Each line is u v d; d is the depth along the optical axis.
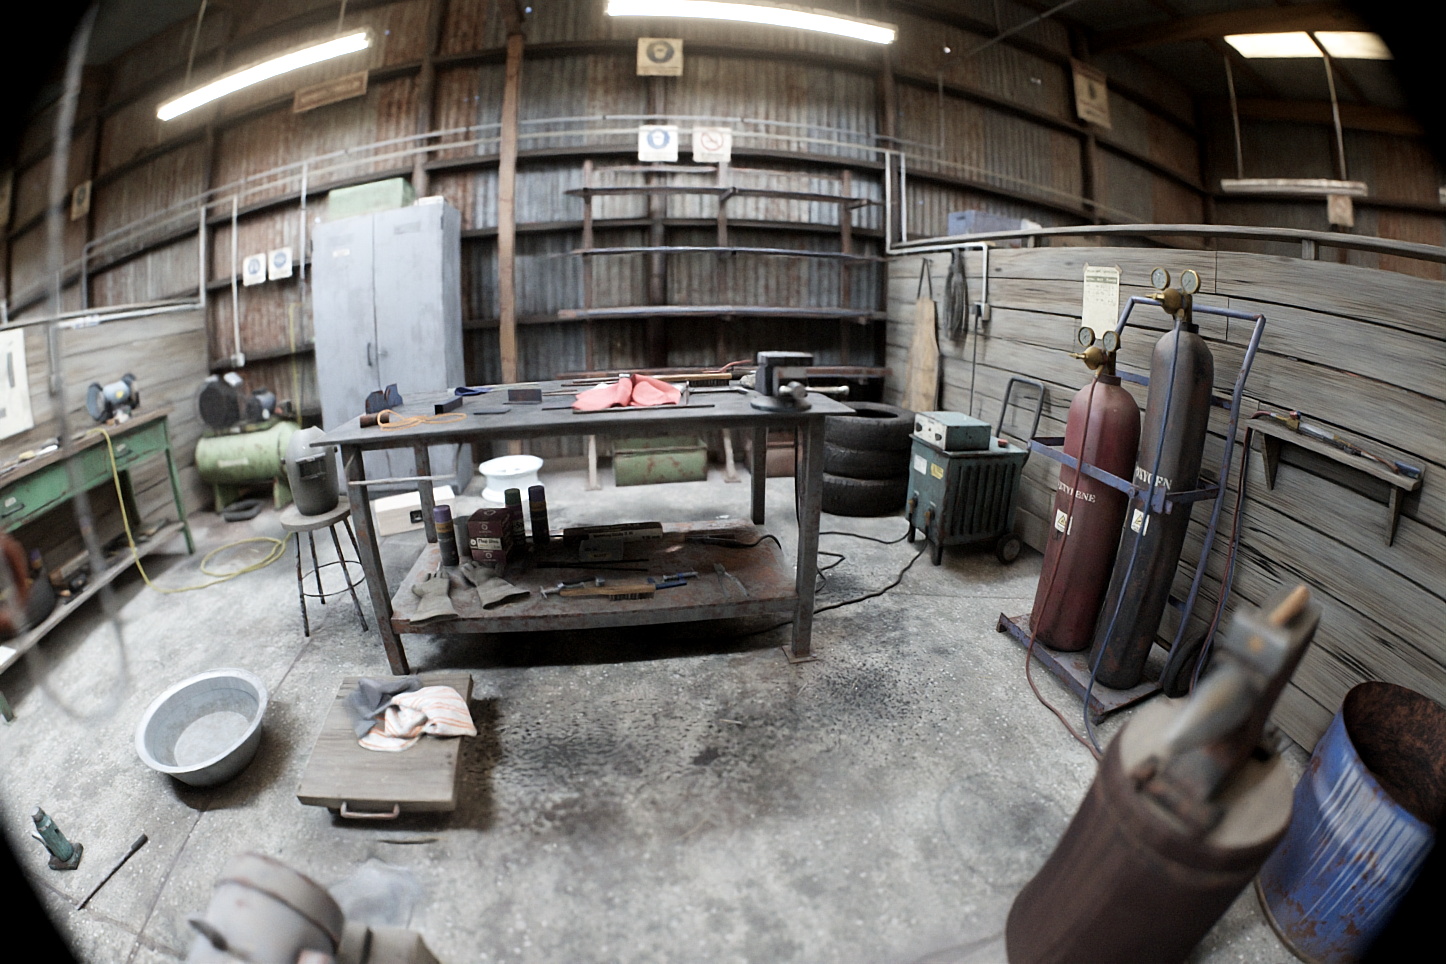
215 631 1.673
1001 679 1.650
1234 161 3.719
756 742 1.454
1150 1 2.366
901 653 1.834
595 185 3.387
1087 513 1.535
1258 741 0.566
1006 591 2.202
